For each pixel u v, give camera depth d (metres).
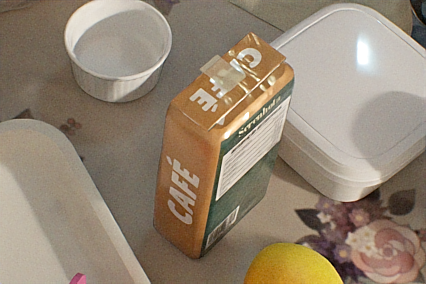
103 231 0.773
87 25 0.884
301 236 0.814
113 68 0.882
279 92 0.691
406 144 0.790
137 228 0.803
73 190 0.798
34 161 0.820
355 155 0.779
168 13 0.930
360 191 0.816
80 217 0.793
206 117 0.662
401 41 0.849
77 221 0.793
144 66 0.887
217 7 0.940
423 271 0.807
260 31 0.929
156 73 0.857
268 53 0.698
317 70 0.820
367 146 0.785
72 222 0.795
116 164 0.834
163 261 0.789
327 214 0.827
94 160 0.834
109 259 0.770
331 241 0.814
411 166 0.862
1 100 0.858
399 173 0.857
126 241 0.767
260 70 0.689
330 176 0.788
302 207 0.829
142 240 0.797
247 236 0.809
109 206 0.811
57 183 0.810
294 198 0.833
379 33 0.851
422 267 0.809
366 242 0.816
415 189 0.850
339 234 0.818
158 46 0.886
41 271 0.770
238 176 0.729
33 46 0.894
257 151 0.728
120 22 0.897
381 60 0.833
